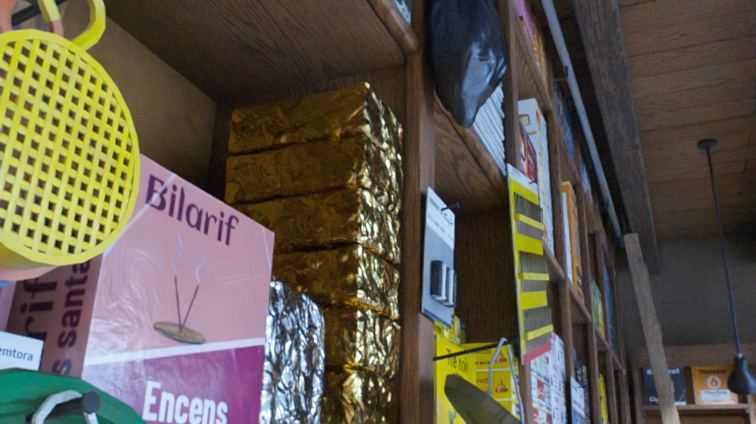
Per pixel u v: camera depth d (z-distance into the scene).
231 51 0.842
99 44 0.767
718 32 2.123
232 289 0.440
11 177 0.211
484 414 0.649
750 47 2.188
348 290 0.634
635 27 2.112
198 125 0.919
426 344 0.731
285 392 0.498
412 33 0.822
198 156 0.912
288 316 0.512
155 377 0.366
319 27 0.791
